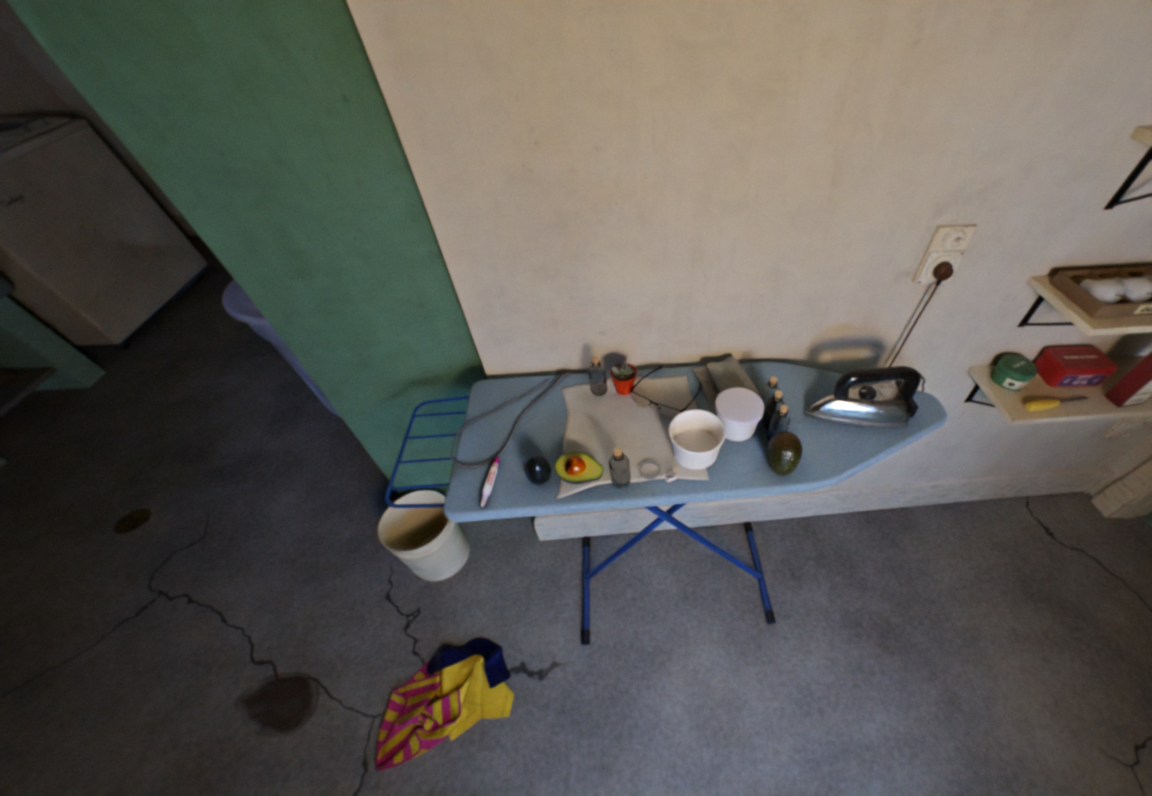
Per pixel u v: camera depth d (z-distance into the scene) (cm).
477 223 90.3
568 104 77.3
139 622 160.2
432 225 89.7
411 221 98.0
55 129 227.9
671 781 132.8
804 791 131.9
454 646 153.9
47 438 211.2
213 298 282.6
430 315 115.3
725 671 151.6
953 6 73.4
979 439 165.6
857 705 145.8
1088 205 101.6
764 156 86.8
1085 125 89.1
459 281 99.0
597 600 166.2
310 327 114.1
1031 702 147.6
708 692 147.6
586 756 136.3
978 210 99.6
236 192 90.6
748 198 92.5
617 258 99.2
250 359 247.2
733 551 179.4
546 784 132.0
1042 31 77.3
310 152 86.8
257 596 165.6
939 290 114.4
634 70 74.8
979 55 78.6
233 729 140.4
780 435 94.0
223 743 138.3
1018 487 191.5
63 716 143.4
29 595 166.5
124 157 296.5
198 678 149.1
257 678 148.9
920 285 112.7
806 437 104.5
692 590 169.2
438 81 73.2
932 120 85.2
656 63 74.4
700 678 150.2
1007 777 135.3
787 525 187.1
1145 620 165.3
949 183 94.4
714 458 98.0
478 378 132.2
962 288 114.7
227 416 220.7
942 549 181.1
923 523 188.4
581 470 92.8
